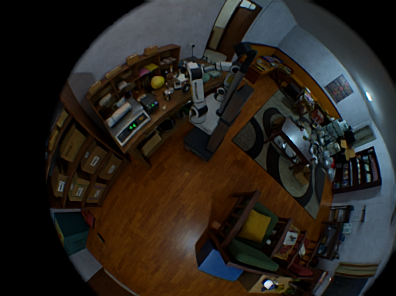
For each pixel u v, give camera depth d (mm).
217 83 1263
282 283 929
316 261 1752
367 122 2243
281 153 2272
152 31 334
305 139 1860
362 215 1474
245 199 1396
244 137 2013
